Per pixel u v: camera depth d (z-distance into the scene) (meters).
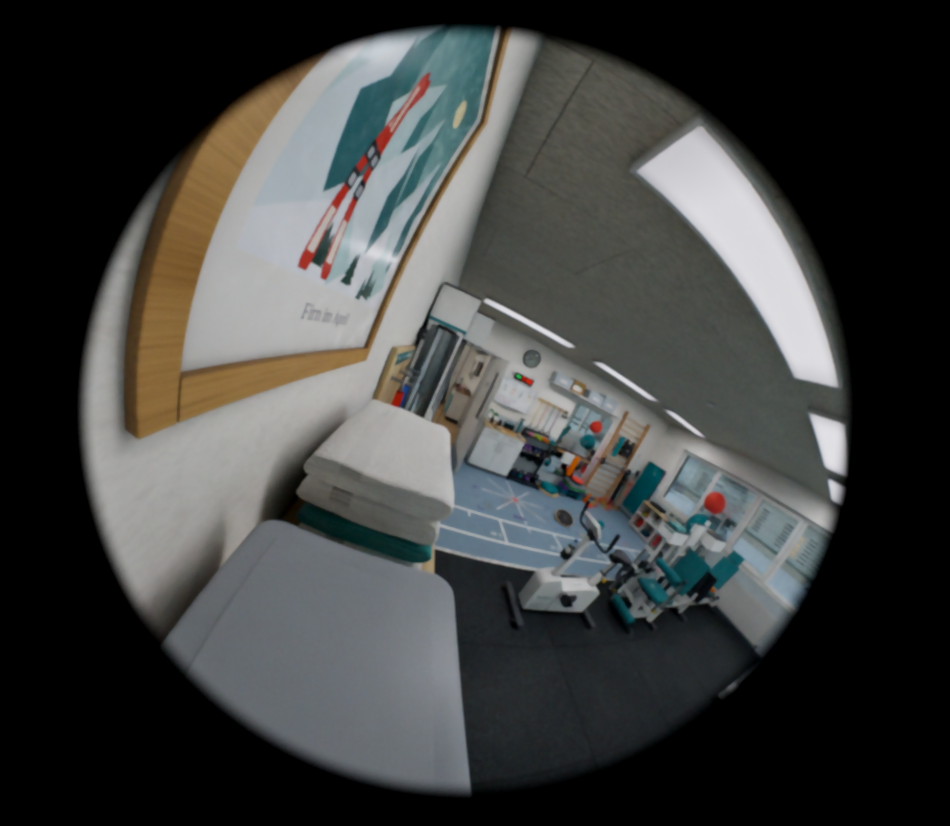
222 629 0.082
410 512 0.275
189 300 0.071
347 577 0.163
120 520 0.059
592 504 5.622
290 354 0.192
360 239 0.214
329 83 0.065
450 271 1.310
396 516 0.269
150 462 0.078
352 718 0.075
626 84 0.284
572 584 2.060
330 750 0.055
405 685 0.105
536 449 5.090
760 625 1.870
